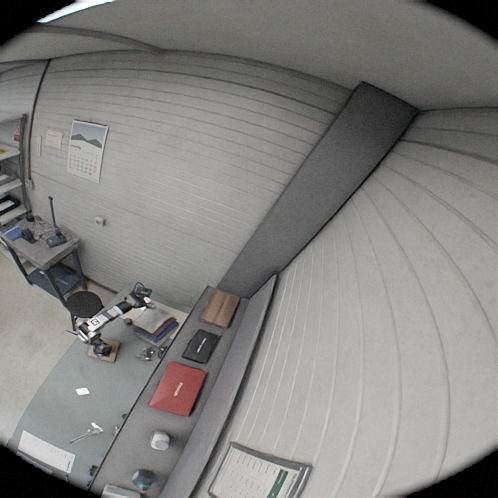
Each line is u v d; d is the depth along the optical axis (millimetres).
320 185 748
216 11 176
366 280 411
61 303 1715
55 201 1383
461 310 180
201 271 1510
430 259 277
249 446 282
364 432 153
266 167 944
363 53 255
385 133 566
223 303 1014
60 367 750
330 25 171
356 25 142
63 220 1514
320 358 372
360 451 124
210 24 259
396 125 536
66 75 655
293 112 751
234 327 960
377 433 138
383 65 278
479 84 138
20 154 1071
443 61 138
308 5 111
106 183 1172
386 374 215
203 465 259
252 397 470
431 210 323
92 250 1672
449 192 290
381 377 217
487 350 117
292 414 294
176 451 389
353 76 446
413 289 279
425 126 433
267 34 291
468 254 211
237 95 737
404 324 253
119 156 1032
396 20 82
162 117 850
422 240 315
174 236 1344
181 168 1025
